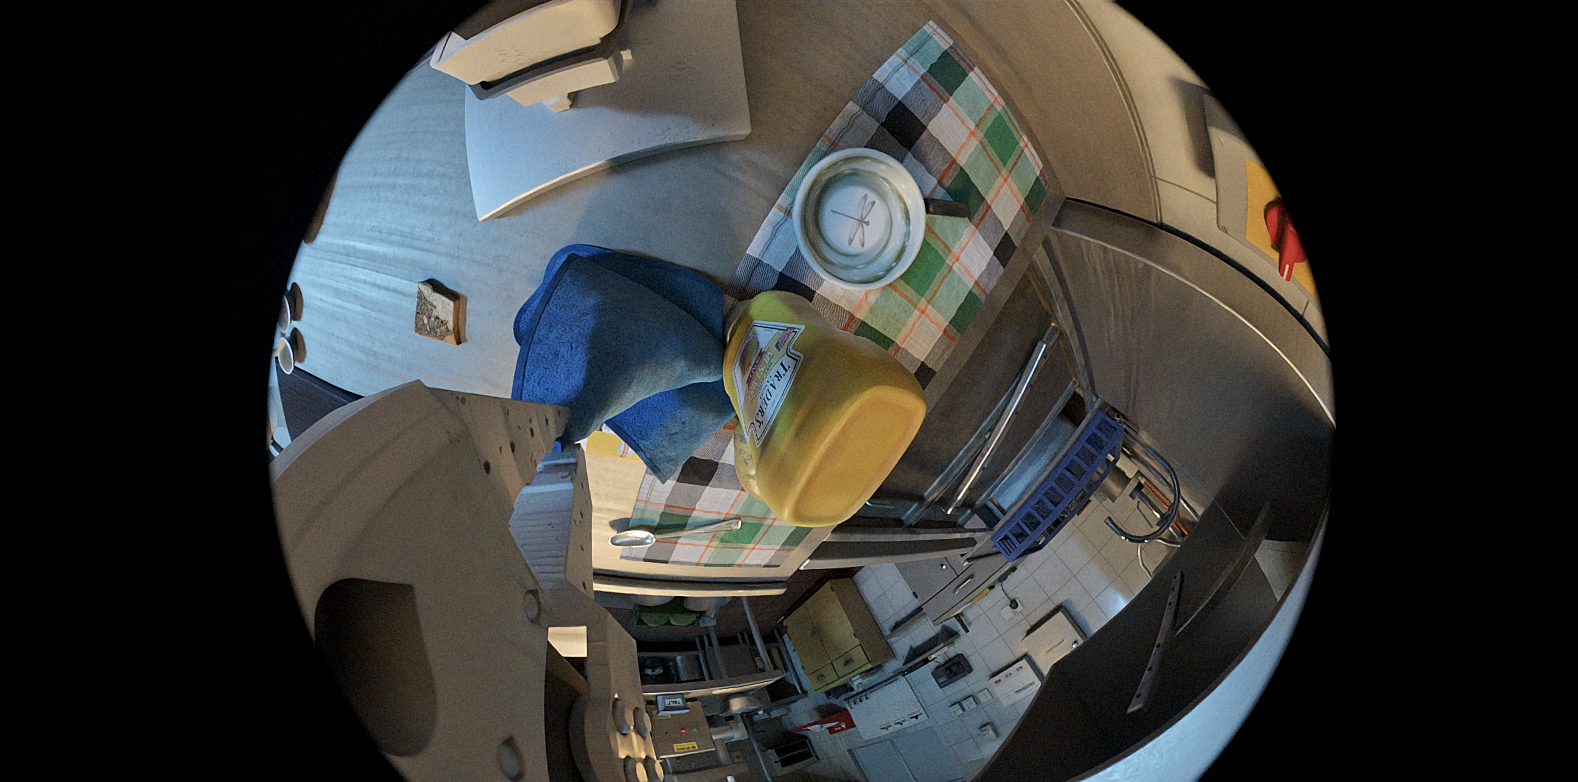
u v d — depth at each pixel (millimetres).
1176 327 181
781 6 72
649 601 1452
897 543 617
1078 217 220
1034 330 476
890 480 564
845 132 147
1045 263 271
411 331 101
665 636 2410
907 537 531
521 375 79
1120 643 381
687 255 170
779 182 160
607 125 92
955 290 253
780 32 88
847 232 185
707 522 314
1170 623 190
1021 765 224
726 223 166
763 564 405
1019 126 159
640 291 137
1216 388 159
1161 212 124
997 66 110
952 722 1438
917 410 100
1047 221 236
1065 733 290
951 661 1590
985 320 290
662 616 1514
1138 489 674
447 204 76
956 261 235
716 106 107
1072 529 1369
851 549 525
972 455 616
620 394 103
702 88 97
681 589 358
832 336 103
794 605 2768
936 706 1587
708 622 1771
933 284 242
